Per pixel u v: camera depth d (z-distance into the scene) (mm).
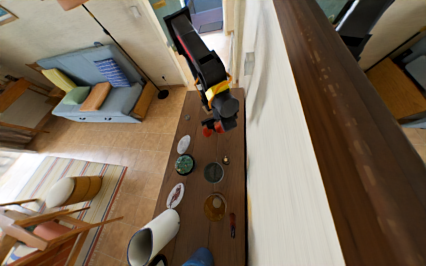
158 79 1980
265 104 242
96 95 1740
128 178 1518
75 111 1756
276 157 172
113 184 1523
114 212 1361
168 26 302
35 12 1209
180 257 411
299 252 108
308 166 100
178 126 674
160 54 1515
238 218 424
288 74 143
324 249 80
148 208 1298
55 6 1138
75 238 994
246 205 468
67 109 1828
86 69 1713
